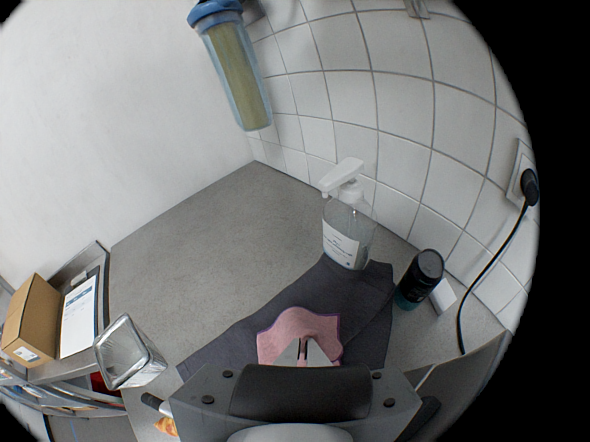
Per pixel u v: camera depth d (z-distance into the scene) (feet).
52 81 0.925
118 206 1.913
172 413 0.181
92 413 1.739
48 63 0.779
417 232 0.821
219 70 1.731
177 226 1.890
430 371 0.221
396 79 0.509
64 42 0.754
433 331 0.474
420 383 0.215
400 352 0.515
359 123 0.877
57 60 0.830
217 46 0.937
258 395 0.180
